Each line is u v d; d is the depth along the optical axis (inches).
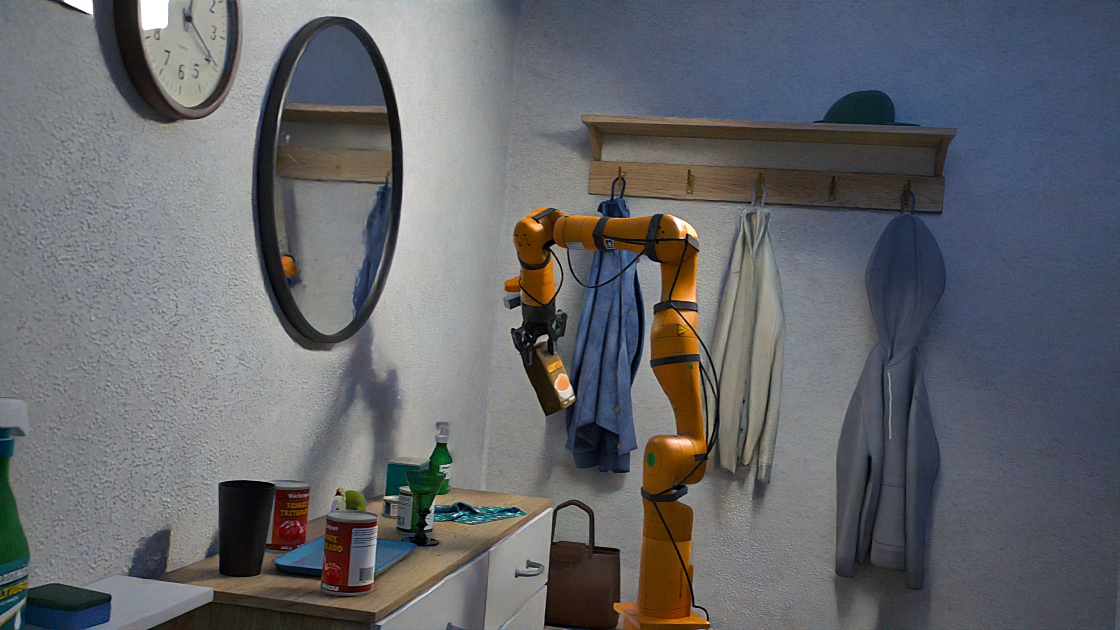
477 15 116.76
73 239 55.19
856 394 120.91
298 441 81.99
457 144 113.38
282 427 79.25
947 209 121.71
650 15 129.05
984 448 120.29
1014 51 120.72
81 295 56.12
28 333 52.50
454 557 74.90
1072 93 119.39
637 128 124.31
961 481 120.68
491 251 128.55
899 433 117.11
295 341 80.26
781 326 120.19
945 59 122.17
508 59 129.60
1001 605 119.53
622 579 128.02
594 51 130.31
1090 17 119.23
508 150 131.89
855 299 123.47
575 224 87.89
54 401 54.69
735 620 125.26
